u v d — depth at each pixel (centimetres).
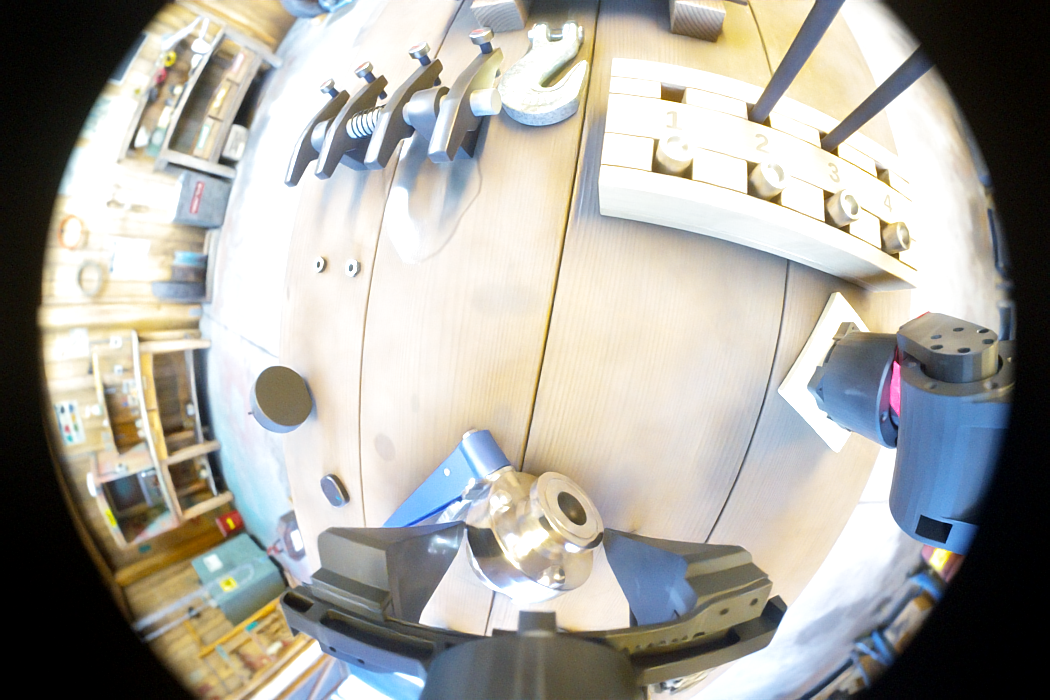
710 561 6.6
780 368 14.3
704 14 10.7
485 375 19.3
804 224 9.8
